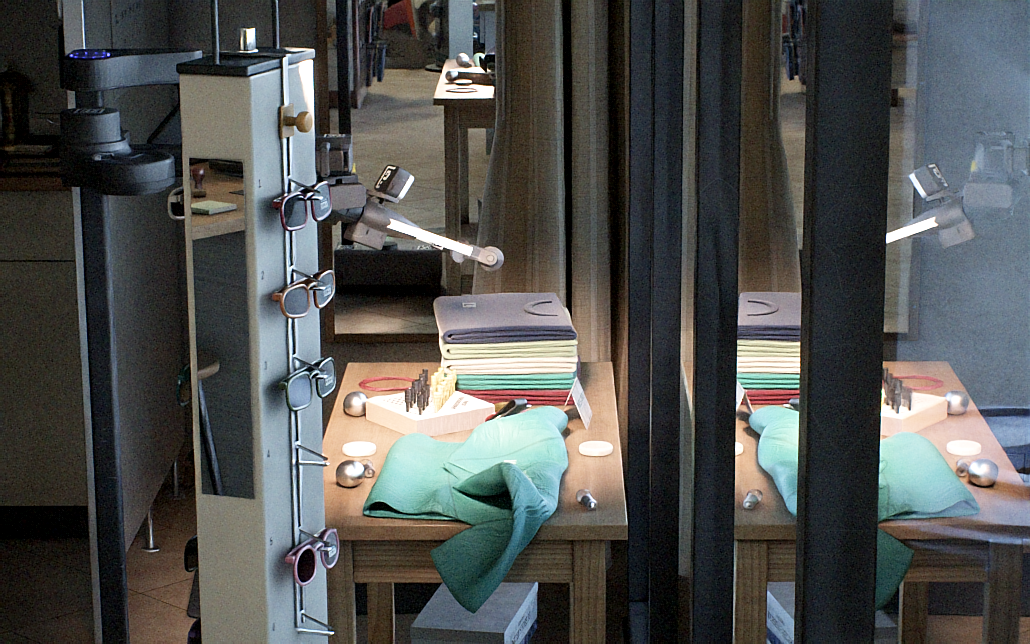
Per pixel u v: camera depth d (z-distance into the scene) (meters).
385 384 4.334
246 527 2.984
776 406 4.945
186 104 2.879
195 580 5.563
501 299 4.374
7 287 5.671
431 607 4.339
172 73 3.789
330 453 3.920
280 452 2.997
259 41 6.032
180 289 6.185
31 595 5.490
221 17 6.019
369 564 3.620
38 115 5.935
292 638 3.072
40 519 5.869
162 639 5.218
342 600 3.624
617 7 4.929
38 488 5.787
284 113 2.920
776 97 4.794
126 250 5.413
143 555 5.753
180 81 2.876
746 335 4.910
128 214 5.440
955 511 3.304
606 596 5.462
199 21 6.022
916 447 3.599
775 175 4.831
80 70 3.709
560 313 4.267
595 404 4.198
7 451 5.766
